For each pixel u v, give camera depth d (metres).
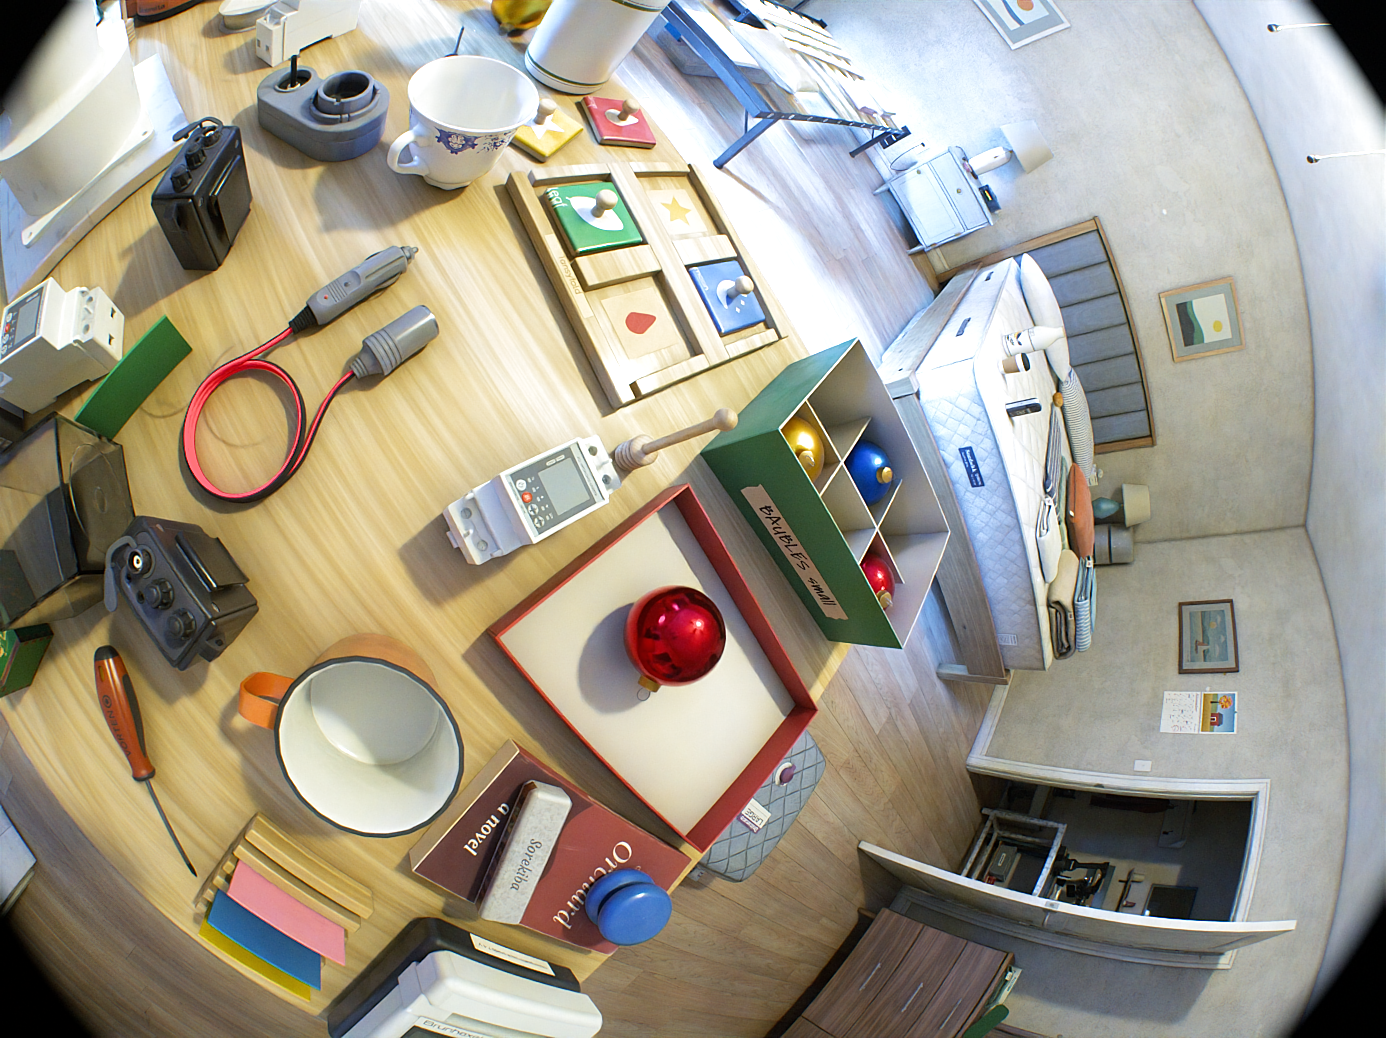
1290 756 0.632
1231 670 1.310
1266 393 1.256
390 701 0.207
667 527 0.325
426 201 0.236
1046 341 1.265
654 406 0.332
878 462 0.382
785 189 1.725
